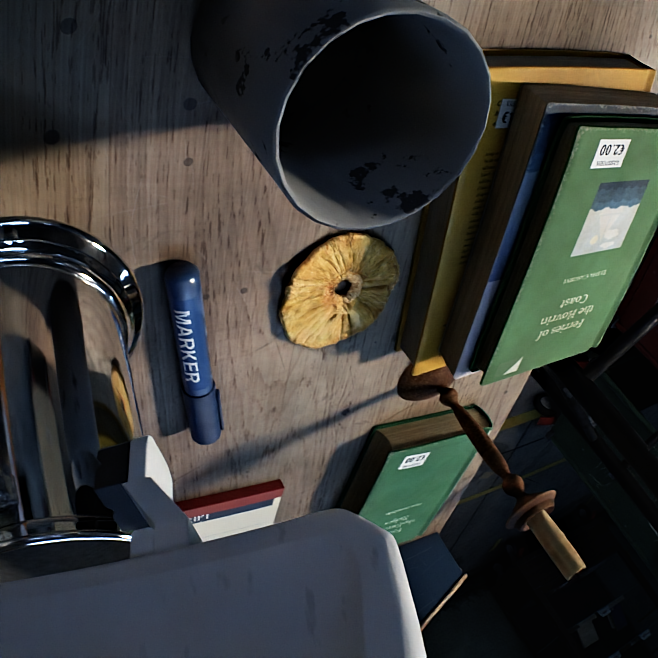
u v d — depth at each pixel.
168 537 0.126
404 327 0.424
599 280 0.368
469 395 0.534
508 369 0.388
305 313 0.369
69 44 0.215
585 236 0.329
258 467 0.467
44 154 0.241
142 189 0.275
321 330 0.383
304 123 0.270
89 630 0.101
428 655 3.649
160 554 0.114
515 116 0.301
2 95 0.215
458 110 0.217
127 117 0.248
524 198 0.312
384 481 0.504
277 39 0.177
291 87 0.168
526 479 3.230
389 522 0.569
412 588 0.668
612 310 0.407
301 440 0.467
